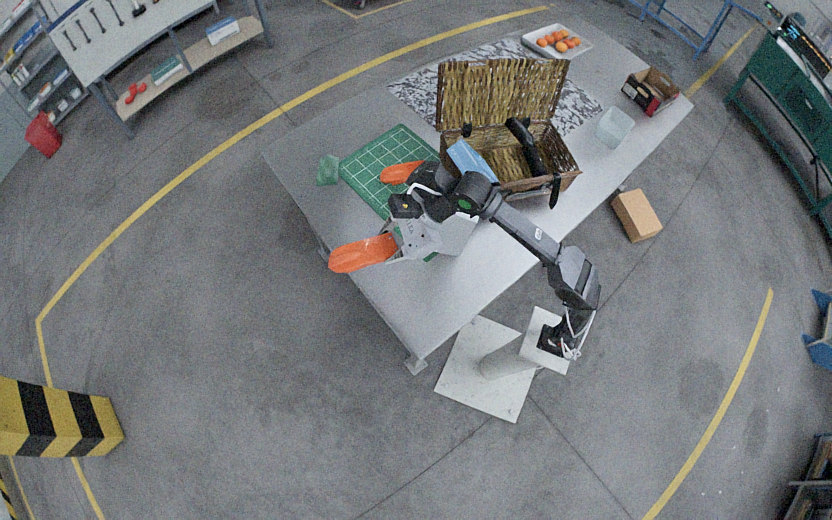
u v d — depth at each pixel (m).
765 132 2.327
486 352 1.753
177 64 2.289
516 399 1.666
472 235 1.018
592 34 1.503
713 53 3.321
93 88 1.654
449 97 0.893
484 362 1.629
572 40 1.367
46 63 2.022
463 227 0.800
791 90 1.674
